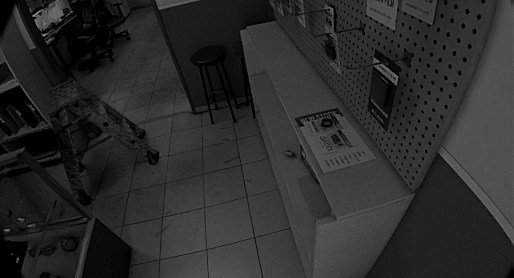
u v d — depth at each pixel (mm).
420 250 648
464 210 464
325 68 1006
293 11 1239
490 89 357
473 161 423
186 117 2458
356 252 828
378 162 714
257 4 1942
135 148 1888
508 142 341
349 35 744
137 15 6090
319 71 1084
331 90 1009
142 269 1389
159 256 1442
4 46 1413
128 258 1423
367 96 730
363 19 645
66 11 4223
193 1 1824
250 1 1915
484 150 394
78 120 1513
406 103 558
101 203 1785
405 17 486
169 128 2361
